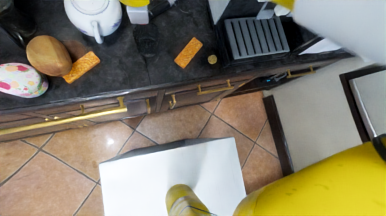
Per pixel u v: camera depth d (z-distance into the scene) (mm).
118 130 1537
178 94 997
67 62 564
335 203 132
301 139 1498
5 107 594
